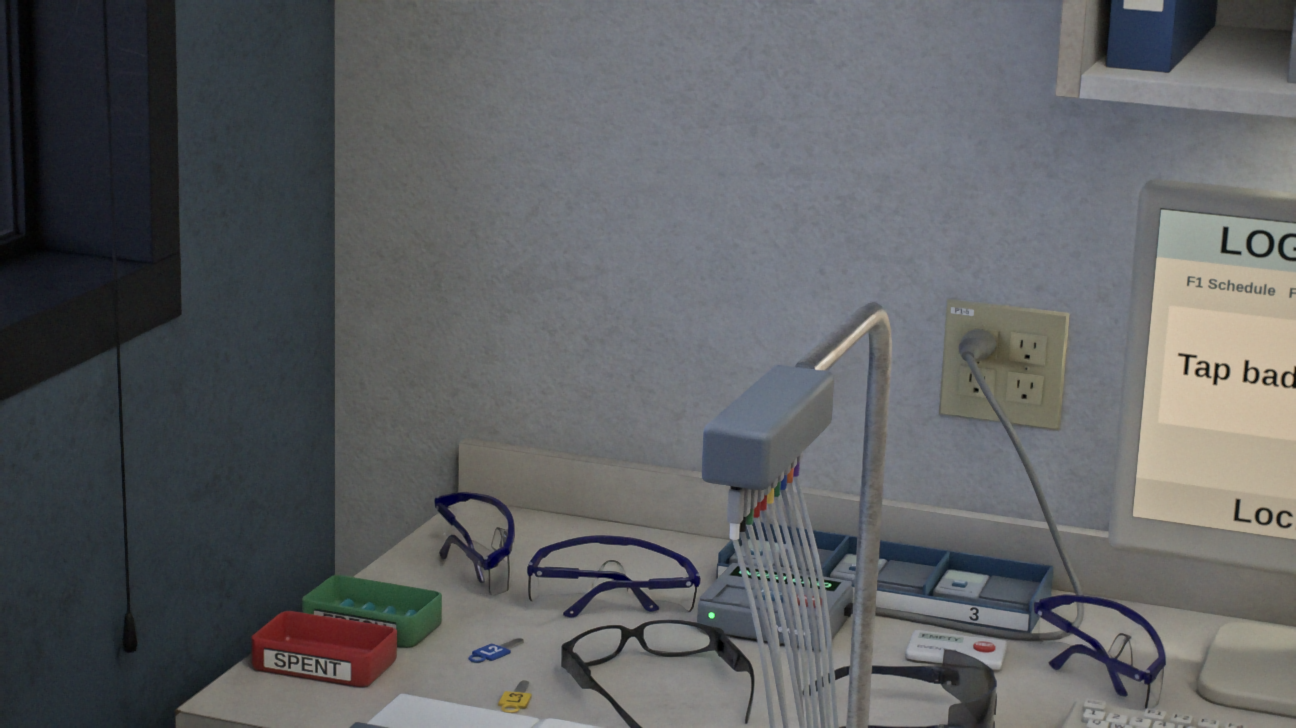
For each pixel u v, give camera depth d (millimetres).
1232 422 2193
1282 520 2200
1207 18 2185
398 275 2617
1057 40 2329
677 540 2539
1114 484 2247
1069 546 2428
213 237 2386
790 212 2457
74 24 2242
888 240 2432
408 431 2661
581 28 2481
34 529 2154
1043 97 2346
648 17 2455
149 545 2345
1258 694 2180
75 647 2243
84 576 2242
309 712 2116
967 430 2454
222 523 2476
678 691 2183
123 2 2220
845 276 2455
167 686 2412
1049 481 2440
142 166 2256
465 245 2583
